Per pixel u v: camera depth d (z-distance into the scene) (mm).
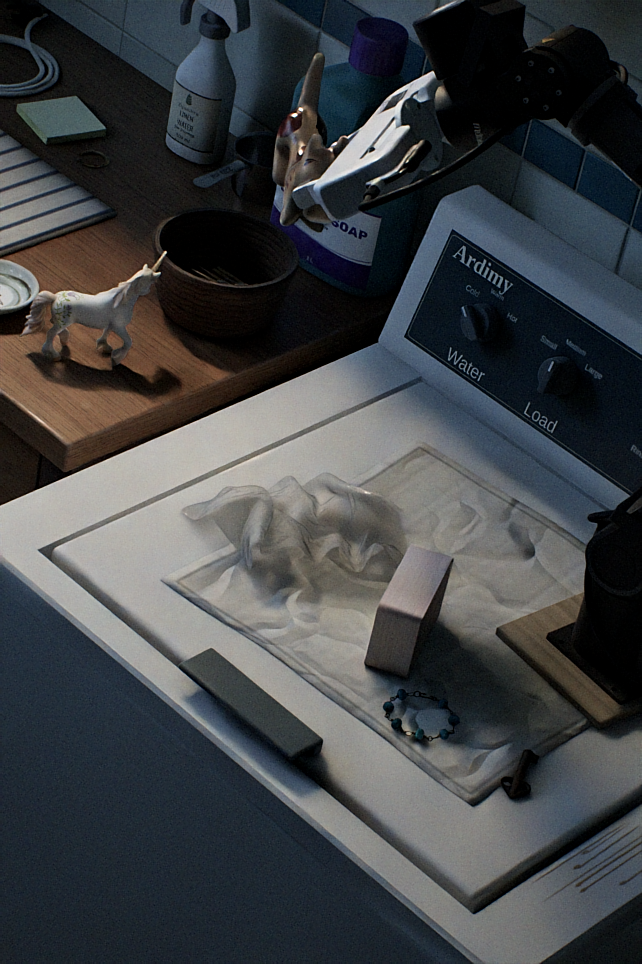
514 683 2320
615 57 2648
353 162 2164
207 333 2734
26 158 2947
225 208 2949
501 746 2251
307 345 2767
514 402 2622
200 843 2270
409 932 2106
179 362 2697
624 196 2695
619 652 2314
